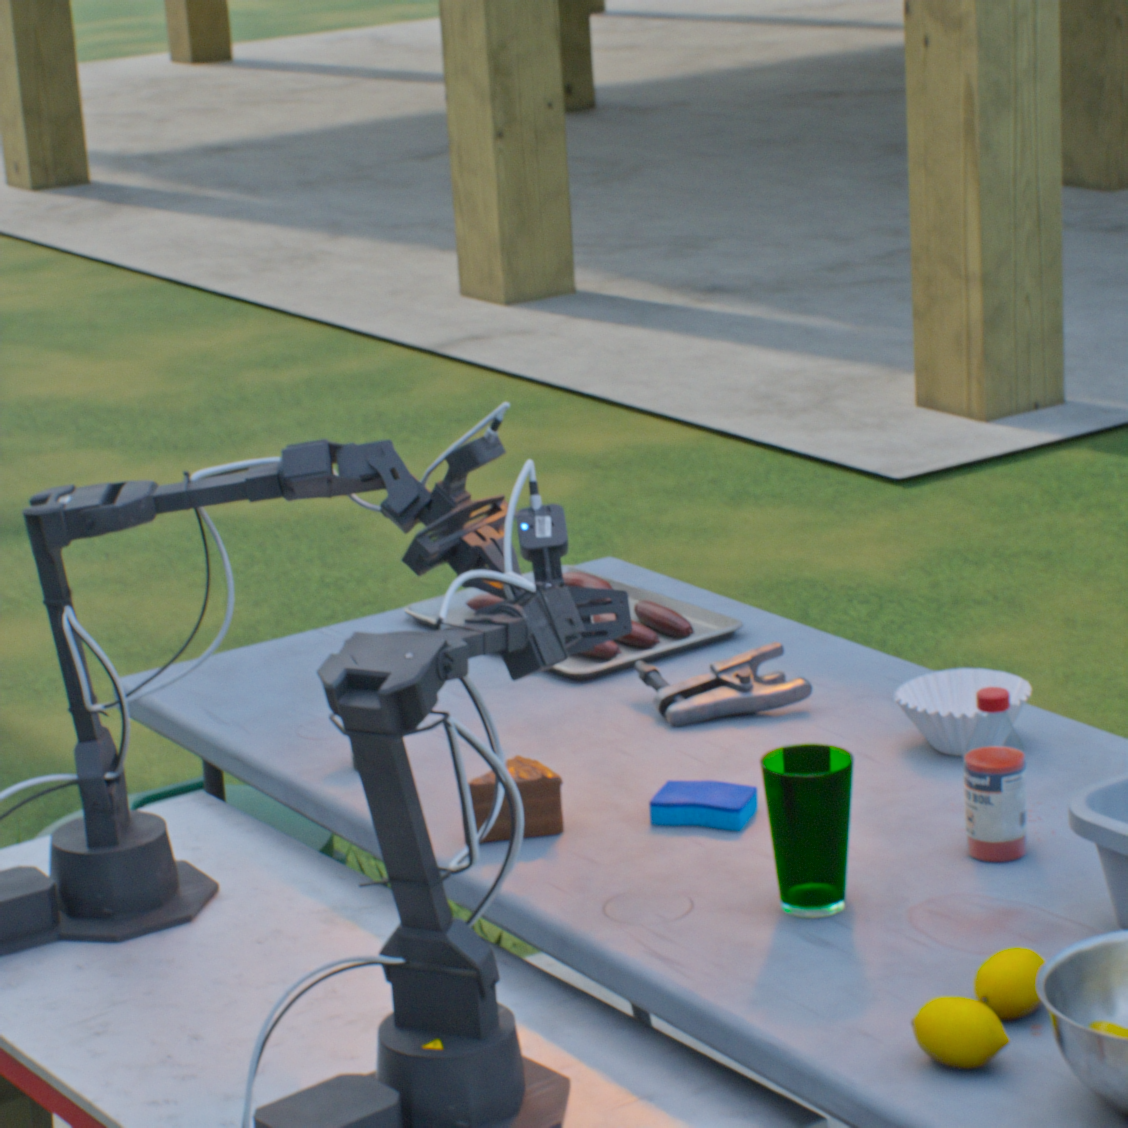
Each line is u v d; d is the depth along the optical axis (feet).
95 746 9.966
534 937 9.309
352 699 7.920
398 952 8.358
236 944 9.808
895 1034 8.268
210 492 9.755
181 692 11.642
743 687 10.885
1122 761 10.236
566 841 9.842
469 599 12.389
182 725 11.353
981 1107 7.811
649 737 10.784
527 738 10.859
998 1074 7.990
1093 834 8.600
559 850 9.768
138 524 9.718
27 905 9.894
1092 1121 7.695
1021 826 9.414
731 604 12.311
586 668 11.594
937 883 9.295
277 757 10.832
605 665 11.447
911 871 9.403
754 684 10.925
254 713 11.335
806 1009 8.463
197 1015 9.283
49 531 9.686
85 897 10.007
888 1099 7.894
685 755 10.575
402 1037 8.406
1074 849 9.493
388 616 12.457
